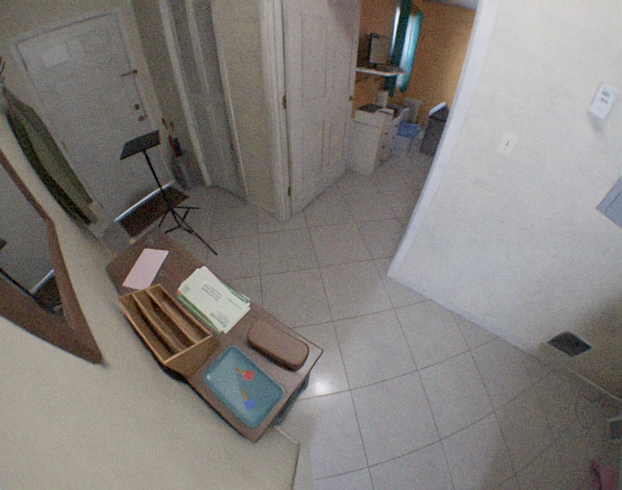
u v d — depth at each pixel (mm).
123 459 122
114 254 1037
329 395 1145
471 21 2038
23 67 702
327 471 879
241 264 1745
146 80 1676
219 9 892
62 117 1205
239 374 529
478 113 671
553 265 784
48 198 557
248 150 1672
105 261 989
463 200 960
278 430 962
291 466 484
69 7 701
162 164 2380
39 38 677
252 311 651
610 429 593
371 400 1115
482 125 691
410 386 1148
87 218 822
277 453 532
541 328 1007
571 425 754
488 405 1002
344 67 1539
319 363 1267
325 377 1213
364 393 1144
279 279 1655
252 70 1134
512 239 888
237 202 2261
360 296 1556
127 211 2264
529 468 682
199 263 766
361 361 1267
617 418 567
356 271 1695
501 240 935
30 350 118
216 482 197
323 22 1082
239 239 1919
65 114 1216
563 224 658
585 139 424
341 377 1210
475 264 1126
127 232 2017
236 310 642
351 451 942
